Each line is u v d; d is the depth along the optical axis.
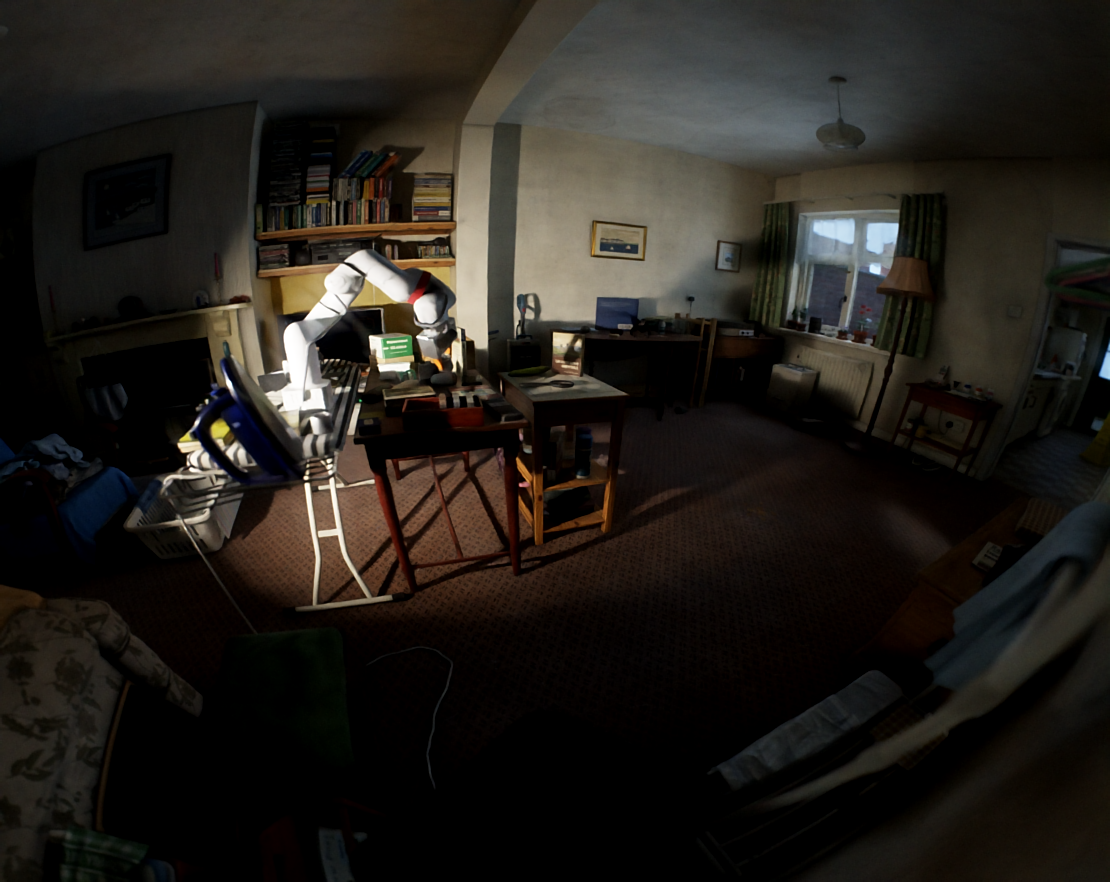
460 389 1.396
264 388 1.199
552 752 0.565
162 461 2.023
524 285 3.023
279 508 1.755
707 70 1.389
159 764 0.386
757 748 0.579
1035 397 2.567
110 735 0.356
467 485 2.093
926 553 1.519
